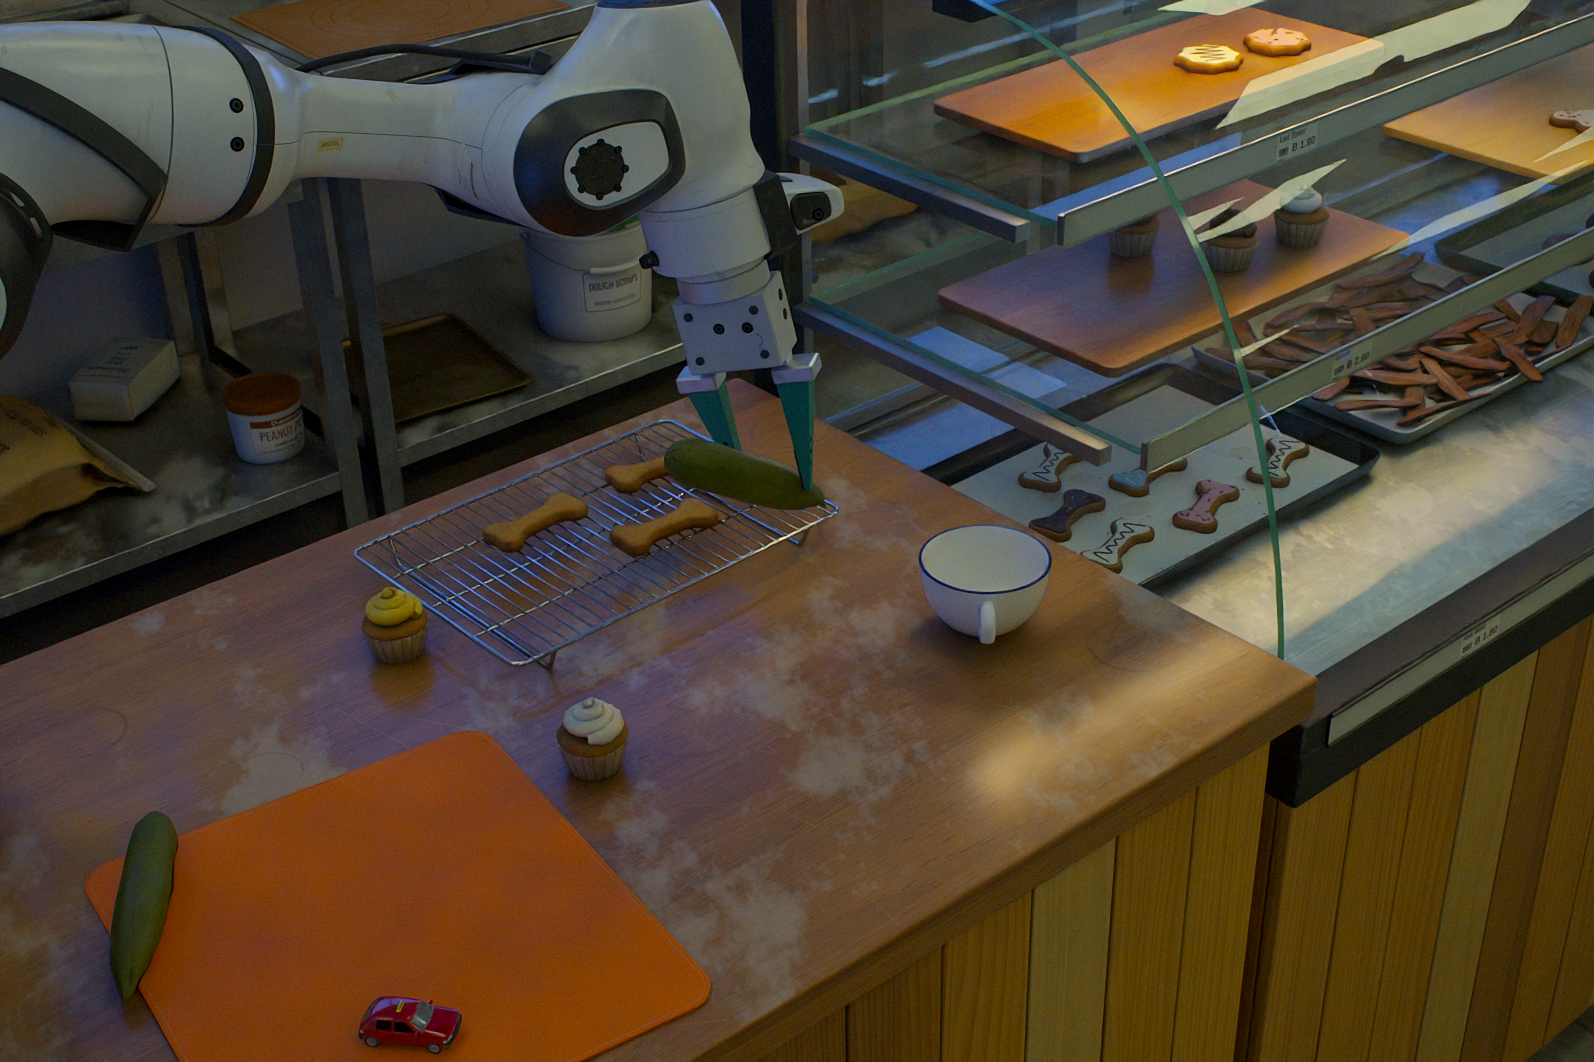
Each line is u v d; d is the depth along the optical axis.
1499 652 1.925
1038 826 1.523
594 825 1.538
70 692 1.705
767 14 1.958
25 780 1.604
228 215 1.171
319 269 3.235
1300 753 1.753
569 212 1.266
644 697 1.677
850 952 1.413
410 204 4.094
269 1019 1.369
